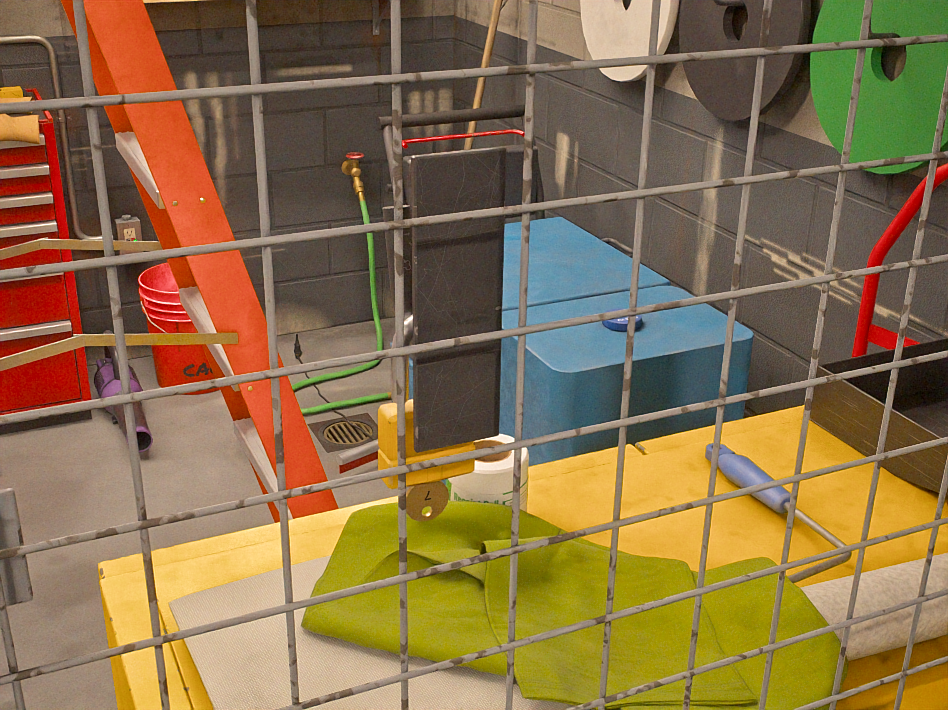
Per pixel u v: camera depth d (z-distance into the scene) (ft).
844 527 3.461
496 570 2.927
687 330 7.966
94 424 11.745
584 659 2.794
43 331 11.100
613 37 9.785
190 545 3.363
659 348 7.683
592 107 10.738
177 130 5.366
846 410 3.901
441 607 2.895
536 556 3.014
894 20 6.968
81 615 8.919
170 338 5.662
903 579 2.885
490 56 11.695
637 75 9.527
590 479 3.696
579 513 3.511
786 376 8.783
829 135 7.579
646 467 3.770
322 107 12.974
